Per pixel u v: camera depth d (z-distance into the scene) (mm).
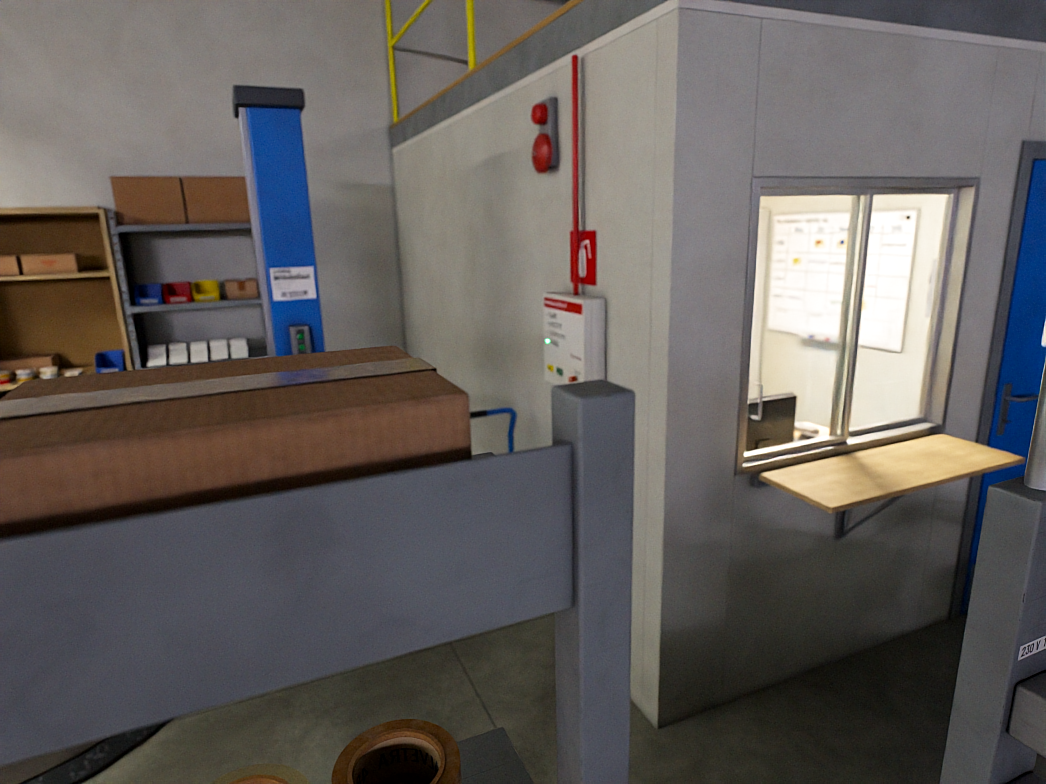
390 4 4732
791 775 2192
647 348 2155
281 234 2635
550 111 2504
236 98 2452
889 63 2152
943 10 2194
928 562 2858
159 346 4346
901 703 2501
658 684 2362
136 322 4589
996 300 2646
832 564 2601
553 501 397
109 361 4369
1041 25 2398
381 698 2610
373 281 5178
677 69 1850
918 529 2776
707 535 2295
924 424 2686
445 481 366
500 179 3119
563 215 2579
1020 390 2828
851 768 2213
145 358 4577
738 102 1954
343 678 2734
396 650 377
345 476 385
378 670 2778
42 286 4307
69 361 4460
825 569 2591
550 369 2642
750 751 2296
